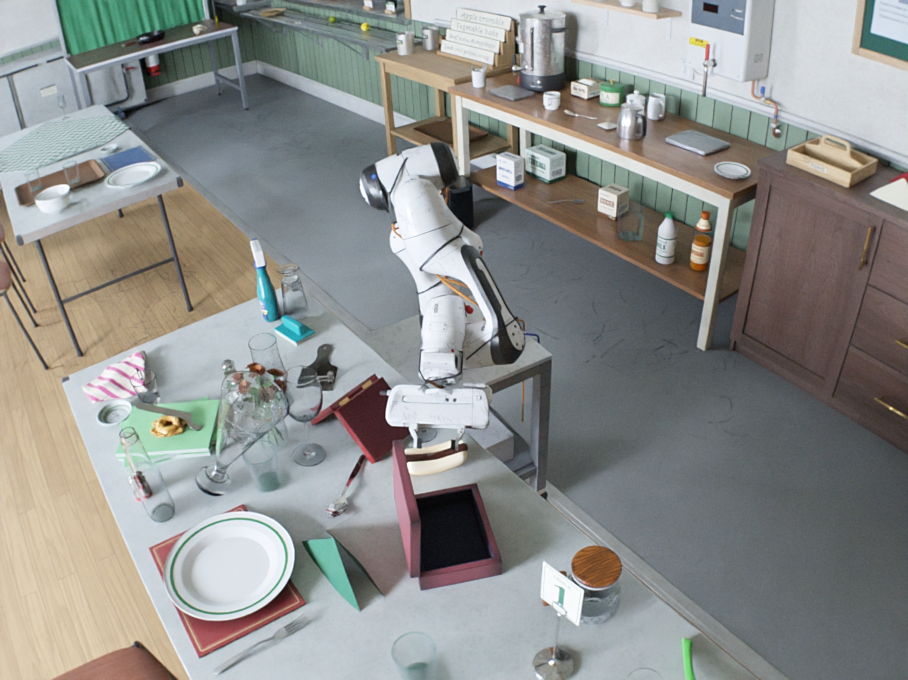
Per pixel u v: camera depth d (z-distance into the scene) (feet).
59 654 6.297
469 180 13.163
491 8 13.261
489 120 14.737
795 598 6.495
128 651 4.835
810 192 7.753
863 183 7.615
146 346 6.409
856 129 8.338
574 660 3.736
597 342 10.179
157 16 19.714
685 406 8.967
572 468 8.226
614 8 10.126
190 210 14.685
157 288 12.095
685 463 8.161
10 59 18.715
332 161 16.365
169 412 5.310
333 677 3.719
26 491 8.183
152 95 22.106
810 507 7.431
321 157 16.627
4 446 8.877
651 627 3.864
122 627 6.610
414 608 4.083
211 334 6.512
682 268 10.213
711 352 9.845
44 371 10.263
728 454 8.221
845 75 8.143
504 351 4.784
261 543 4.471
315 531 4.593
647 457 8.287
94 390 5.813
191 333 6.544
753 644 6.140
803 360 8.776
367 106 18.605
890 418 7.863
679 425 8.691
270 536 4.476
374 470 5.027
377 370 5.956
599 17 11.209
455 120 13.040
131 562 7.307
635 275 11.611
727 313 10.604
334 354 6.166
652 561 7.070
